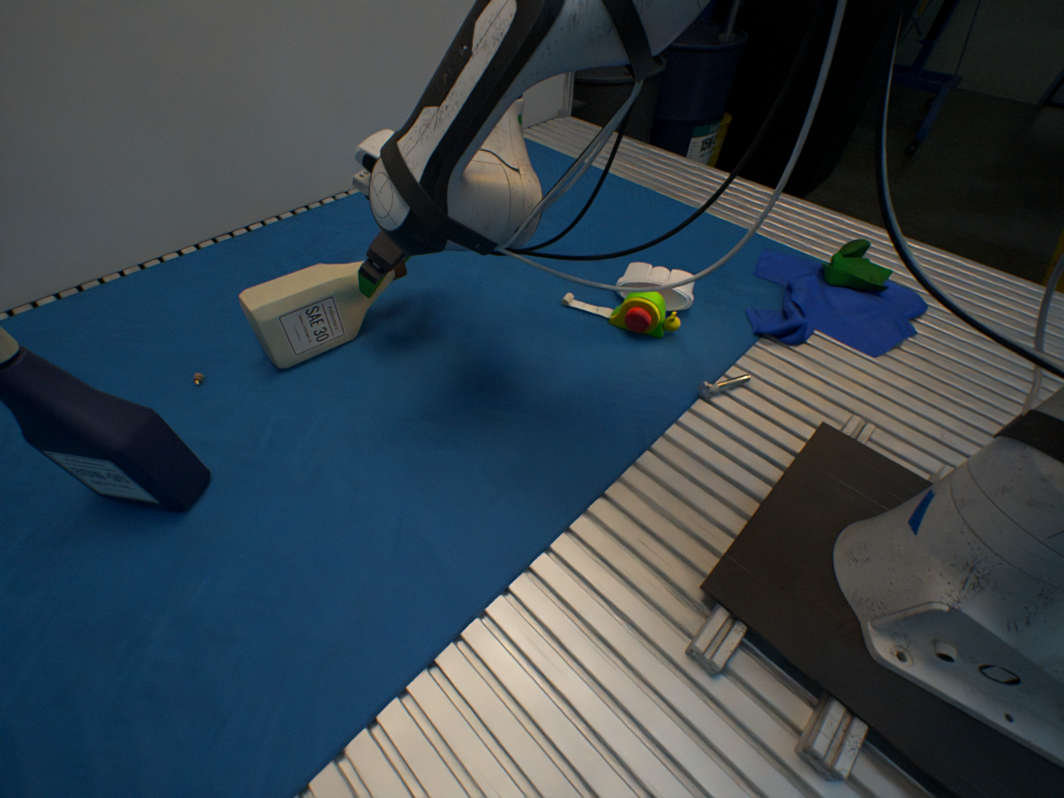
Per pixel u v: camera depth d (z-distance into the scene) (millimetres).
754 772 388
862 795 390
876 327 751
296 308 620
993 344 749
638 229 954
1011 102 4434
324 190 996
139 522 517
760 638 456
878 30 2375
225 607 462
